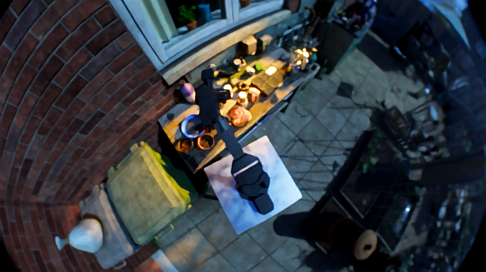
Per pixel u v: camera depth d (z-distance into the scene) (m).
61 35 0.220
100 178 0.903
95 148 0.699
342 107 1.899
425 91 1.612
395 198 1.110
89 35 0.316
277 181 0.799
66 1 0.155
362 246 0.693
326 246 1.207
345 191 1.375
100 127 0.649
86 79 0.423
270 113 1.573
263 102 1.005
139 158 0.757
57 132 0.410
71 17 0.211
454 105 1.507
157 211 0.650
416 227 1.064
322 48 1.859
